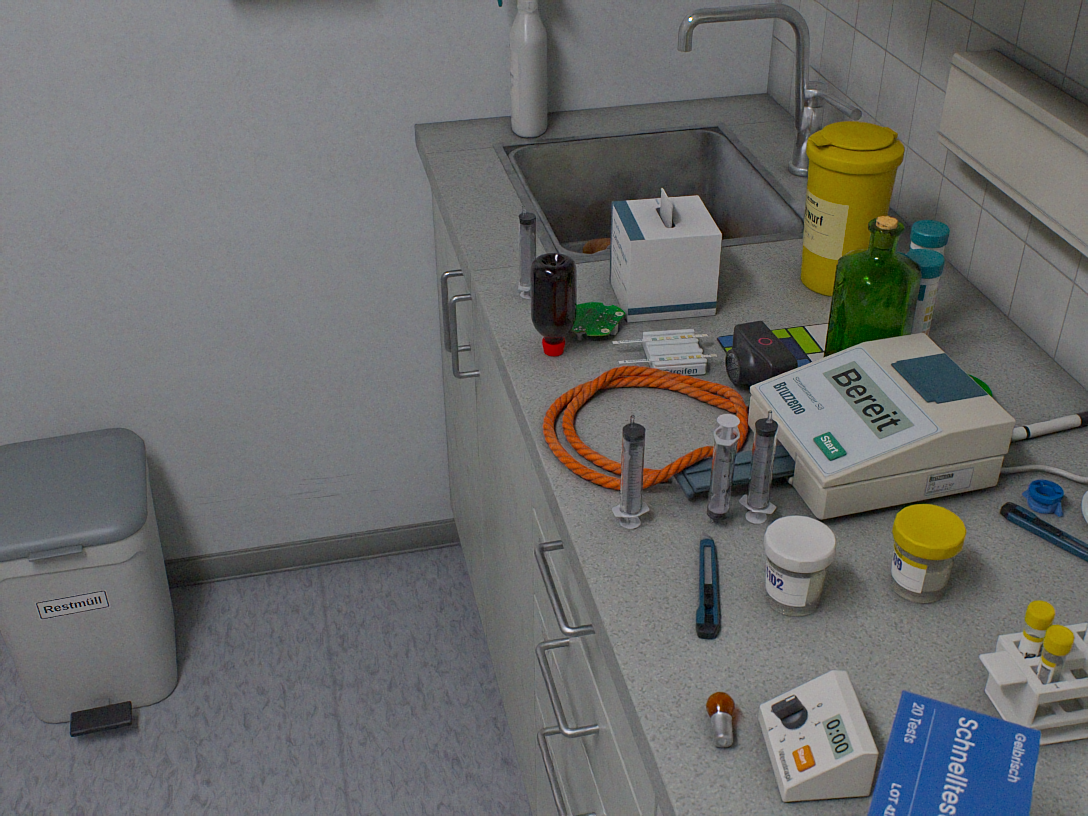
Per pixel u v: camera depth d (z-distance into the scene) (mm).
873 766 903
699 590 1102
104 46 1874
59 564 1963
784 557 1043
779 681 1021
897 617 1082
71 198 1989
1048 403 1354
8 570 1943
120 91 1915
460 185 1841
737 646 1054
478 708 2183
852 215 1483
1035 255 1436
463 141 1981
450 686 2227
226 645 2315
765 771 945
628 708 1026
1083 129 1252
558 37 2020
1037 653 957
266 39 1920
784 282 1586
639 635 1066
